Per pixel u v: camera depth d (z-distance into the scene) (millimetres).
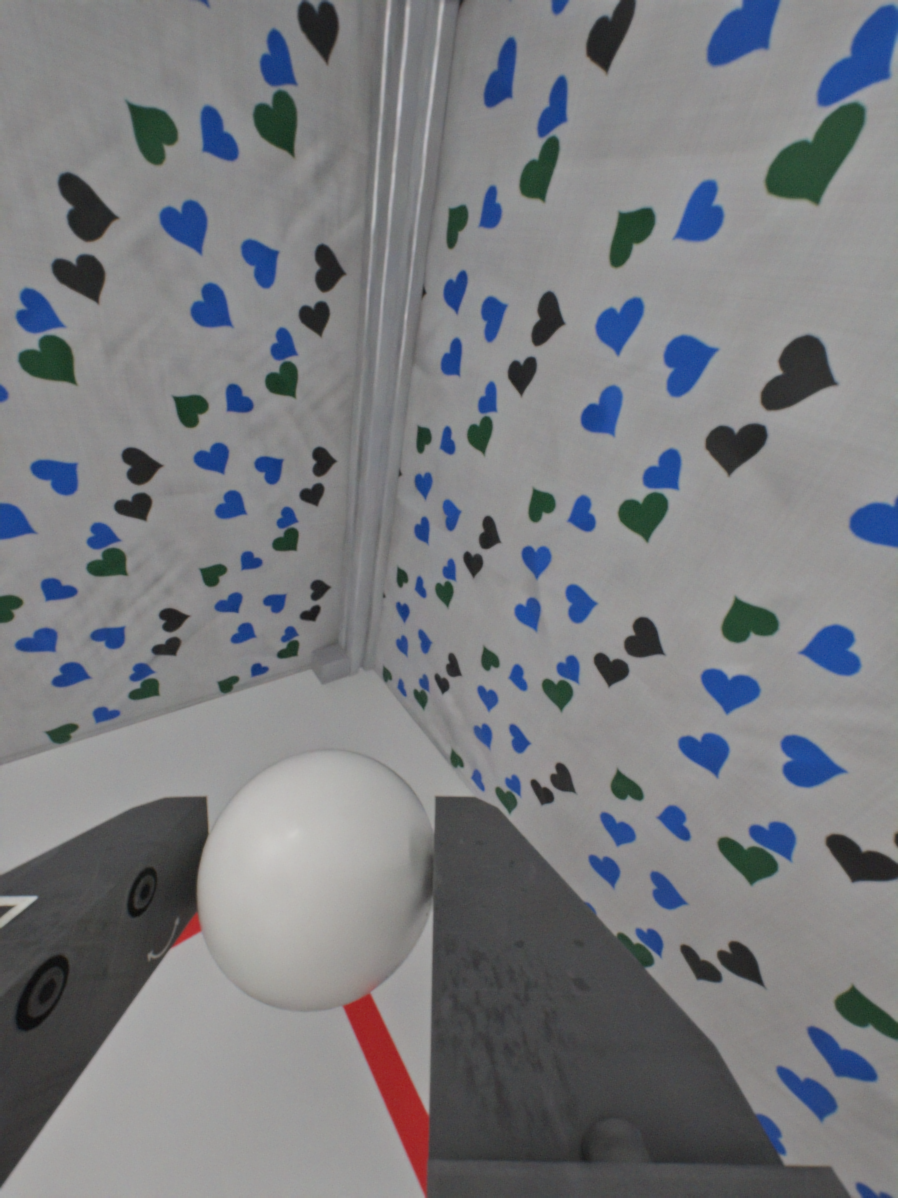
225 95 279
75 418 322
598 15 232
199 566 440
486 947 65
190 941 350
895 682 201
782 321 203
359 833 86
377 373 398
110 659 438
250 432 399
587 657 334
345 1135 286
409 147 319
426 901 102
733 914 289
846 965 244
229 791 454
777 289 202
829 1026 258
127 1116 275
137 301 307
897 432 183
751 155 198
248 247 327
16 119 240
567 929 68
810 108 181
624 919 367
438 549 450
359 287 386
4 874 80
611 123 239
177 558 422
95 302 296
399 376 412
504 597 390
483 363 347
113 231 283
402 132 311
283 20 276
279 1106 290
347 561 534
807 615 221
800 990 267
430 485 436
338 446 457
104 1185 254
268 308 355
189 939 351
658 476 262
